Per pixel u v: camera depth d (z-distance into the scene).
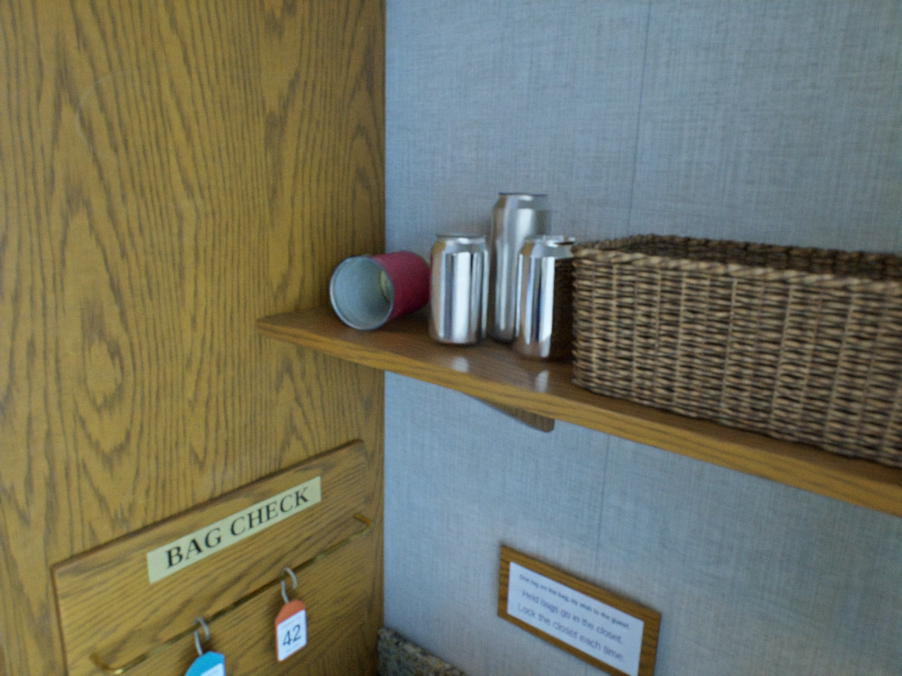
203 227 0.759
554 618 0.922
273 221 0.834
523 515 0.954
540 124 0.824
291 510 0.923
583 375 0.598
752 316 0.492
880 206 0.622
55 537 0.688
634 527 0.846
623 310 0.551
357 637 1.120
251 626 0.905
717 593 0.792
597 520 0.878
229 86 0.754
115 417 0.717
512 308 0.731
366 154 0.940
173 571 0.789
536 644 0.984
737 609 0.781
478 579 1.033
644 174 0.755
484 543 1.011
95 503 0.716
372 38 0.911
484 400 0.723
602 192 0.790
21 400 0.639
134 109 0.675
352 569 1.053
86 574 0.705
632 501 0.841
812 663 0.738
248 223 0.806
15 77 0.588
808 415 0.482
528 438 0.924
